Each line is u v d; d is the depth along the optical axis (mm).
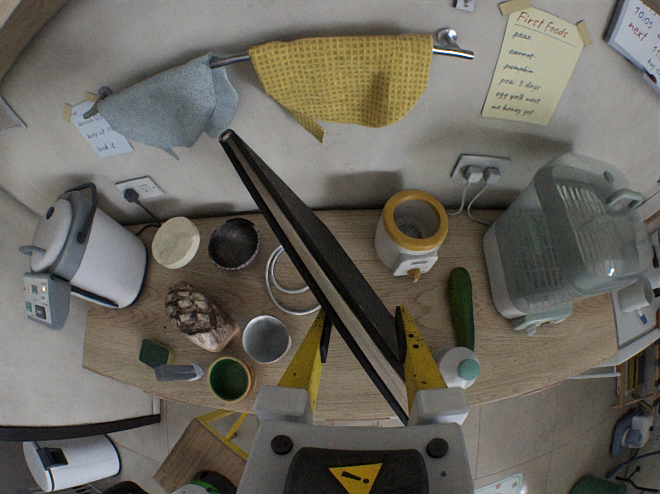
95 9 134
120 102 239
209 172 497
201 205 615
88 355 517
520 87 272
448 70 280
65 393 593
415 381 85
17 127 222
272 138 421
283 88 264
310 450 51
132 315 557
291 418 75
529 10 154
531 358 444
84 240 375
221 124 356
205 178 515
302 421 76
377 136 416
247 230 587
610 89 193
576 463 765
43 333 560
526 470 865
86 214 387
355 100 279
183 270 594
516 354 454
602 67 168
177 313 453
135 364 508
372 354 117
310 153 459
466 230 576
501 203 583
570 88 237
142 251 582
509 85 276
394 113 260
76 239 356
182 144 324
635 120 211
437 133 397
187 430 572
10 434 228
